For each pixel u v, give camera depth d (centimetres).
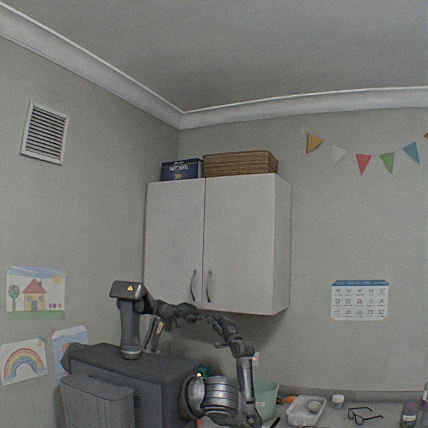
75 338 136.8
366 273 162.4
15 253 112.8
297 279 177.8
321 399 147.4
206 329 197.0
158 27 120.8
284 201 169.7
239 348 125.8
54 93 129.2
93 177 153.0
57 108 131.5
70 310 136.3
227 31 124.1
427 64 127.4
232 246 161.0
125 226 173.4
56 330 127.7
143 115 187.6
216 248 164.4
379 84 156.1
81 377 80.0
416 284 150.0
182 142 219.0
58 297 130.6
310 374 167.4
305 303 174.3
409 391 141.2
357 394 152.6
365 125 170.2
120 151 170.4
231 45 134.6
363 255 164.2
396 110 163.0
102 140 158.2
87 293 146.6
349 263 166.9
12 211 112.3
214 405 79.0
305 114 185.7
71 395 73.4
